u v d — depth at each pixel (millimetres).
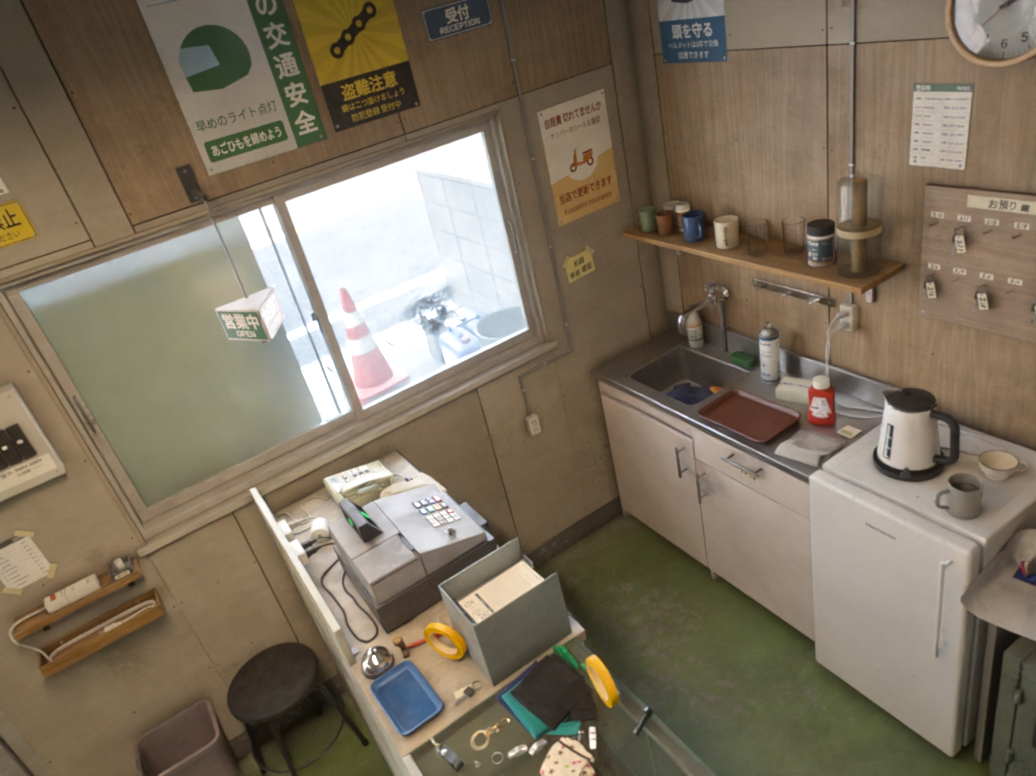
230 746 2782
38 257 1993
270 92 2153
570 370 3083
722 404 2694
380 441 2712
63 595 2233
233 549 2542
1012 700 2010
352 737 2793
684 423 2747
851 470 2184
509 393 2953
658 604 3012
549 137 2681
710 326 3038
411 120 2398
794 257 2396
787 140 2362
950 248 2053
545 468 3182
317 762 2736
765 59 2303
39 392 2089
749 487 2558
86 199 2001
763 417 2574
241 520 2522
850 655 2417
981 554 1896
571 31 2598
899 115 2031
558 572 3287
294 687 2480
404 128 2394
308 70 2191
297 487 2596
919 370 2323
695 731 2516
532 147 2660
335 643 1976
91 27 1895
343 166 2329
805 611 2593
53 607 2219
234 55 2077
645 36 2675
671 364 3137
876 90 2054
